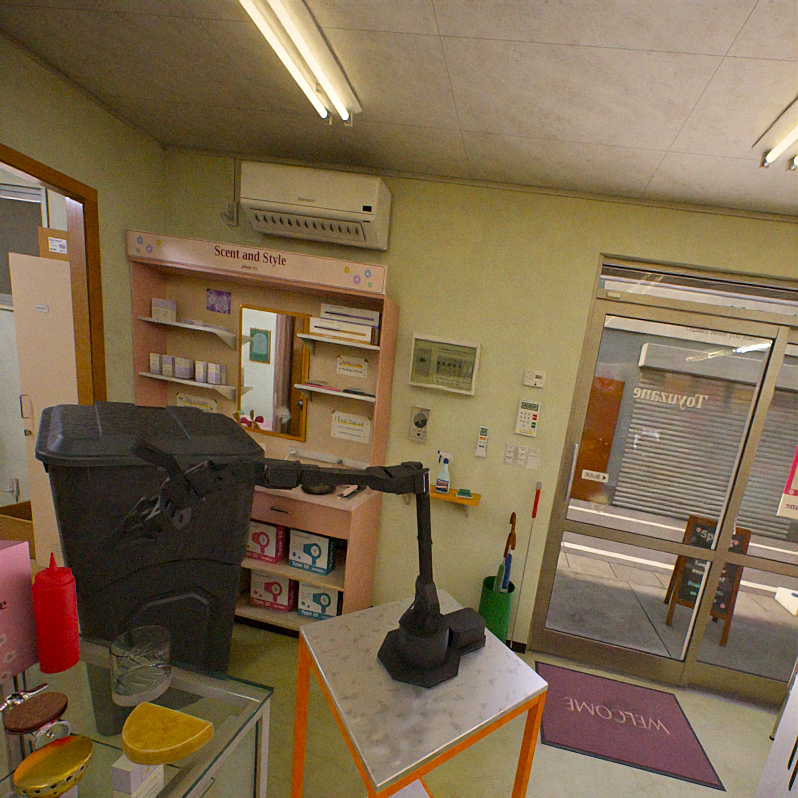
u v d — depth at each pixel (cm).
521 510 234.3
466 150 181.6
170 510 59.8
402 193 212.7
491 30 119.0
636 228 199.1
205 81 165.4
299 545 221.8
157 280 234.9
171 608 153.5
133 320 224.9
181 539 145.8
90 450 120.0
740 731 216.7
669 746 197.6
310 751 163.8
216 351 243.4
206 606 163.2
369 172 212.0
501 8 111.6
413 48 130.5
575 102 141.4
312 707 184.7
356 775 157.4
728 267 196.2
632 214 198.3
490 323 217.9
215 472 63.5
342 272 199.7
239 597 239.6
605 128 151.8
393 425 236.7
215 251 207.6
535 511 227.3
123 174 208.8
